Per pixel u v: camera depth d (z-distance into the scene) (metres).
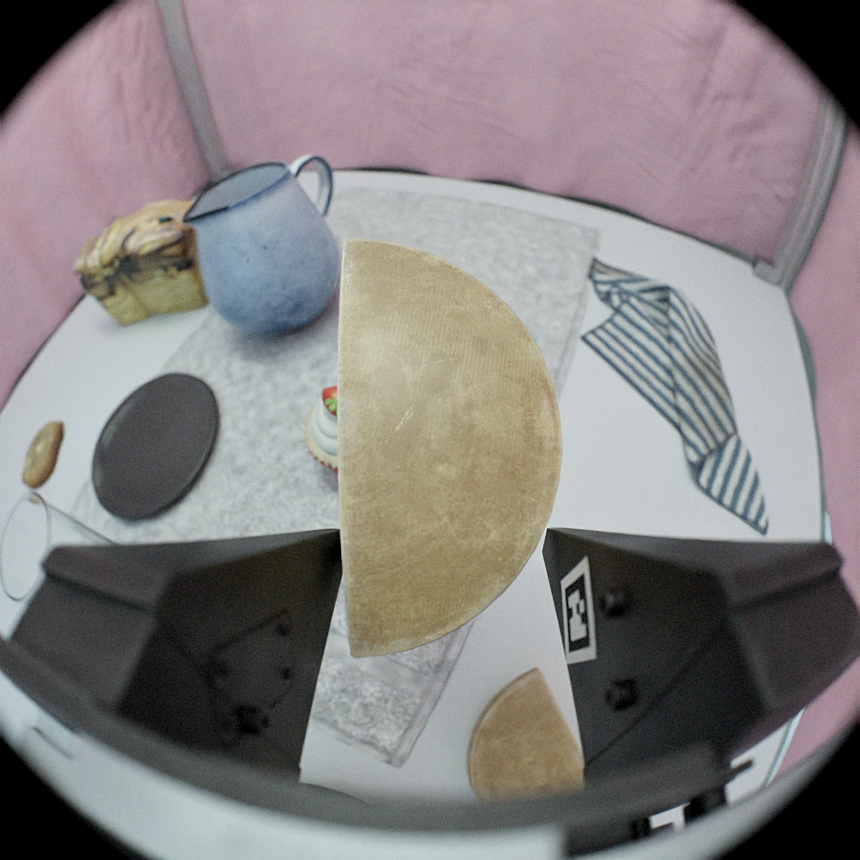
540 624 0.249
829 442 0.271
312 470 0.321
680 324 0.344
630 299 0.378
